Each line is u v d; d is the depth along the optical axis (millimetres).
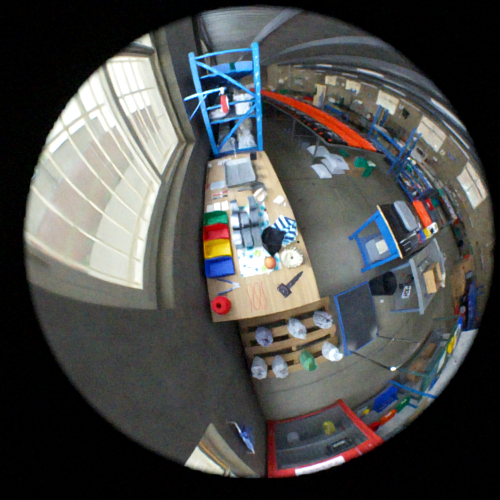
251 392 829
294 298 750
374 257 1318
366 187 2131
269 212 998
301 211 1890
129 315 207
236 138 1768
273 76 6371
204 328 609
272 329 1190
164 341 295
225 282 805
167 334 326
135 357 155
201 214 1012
